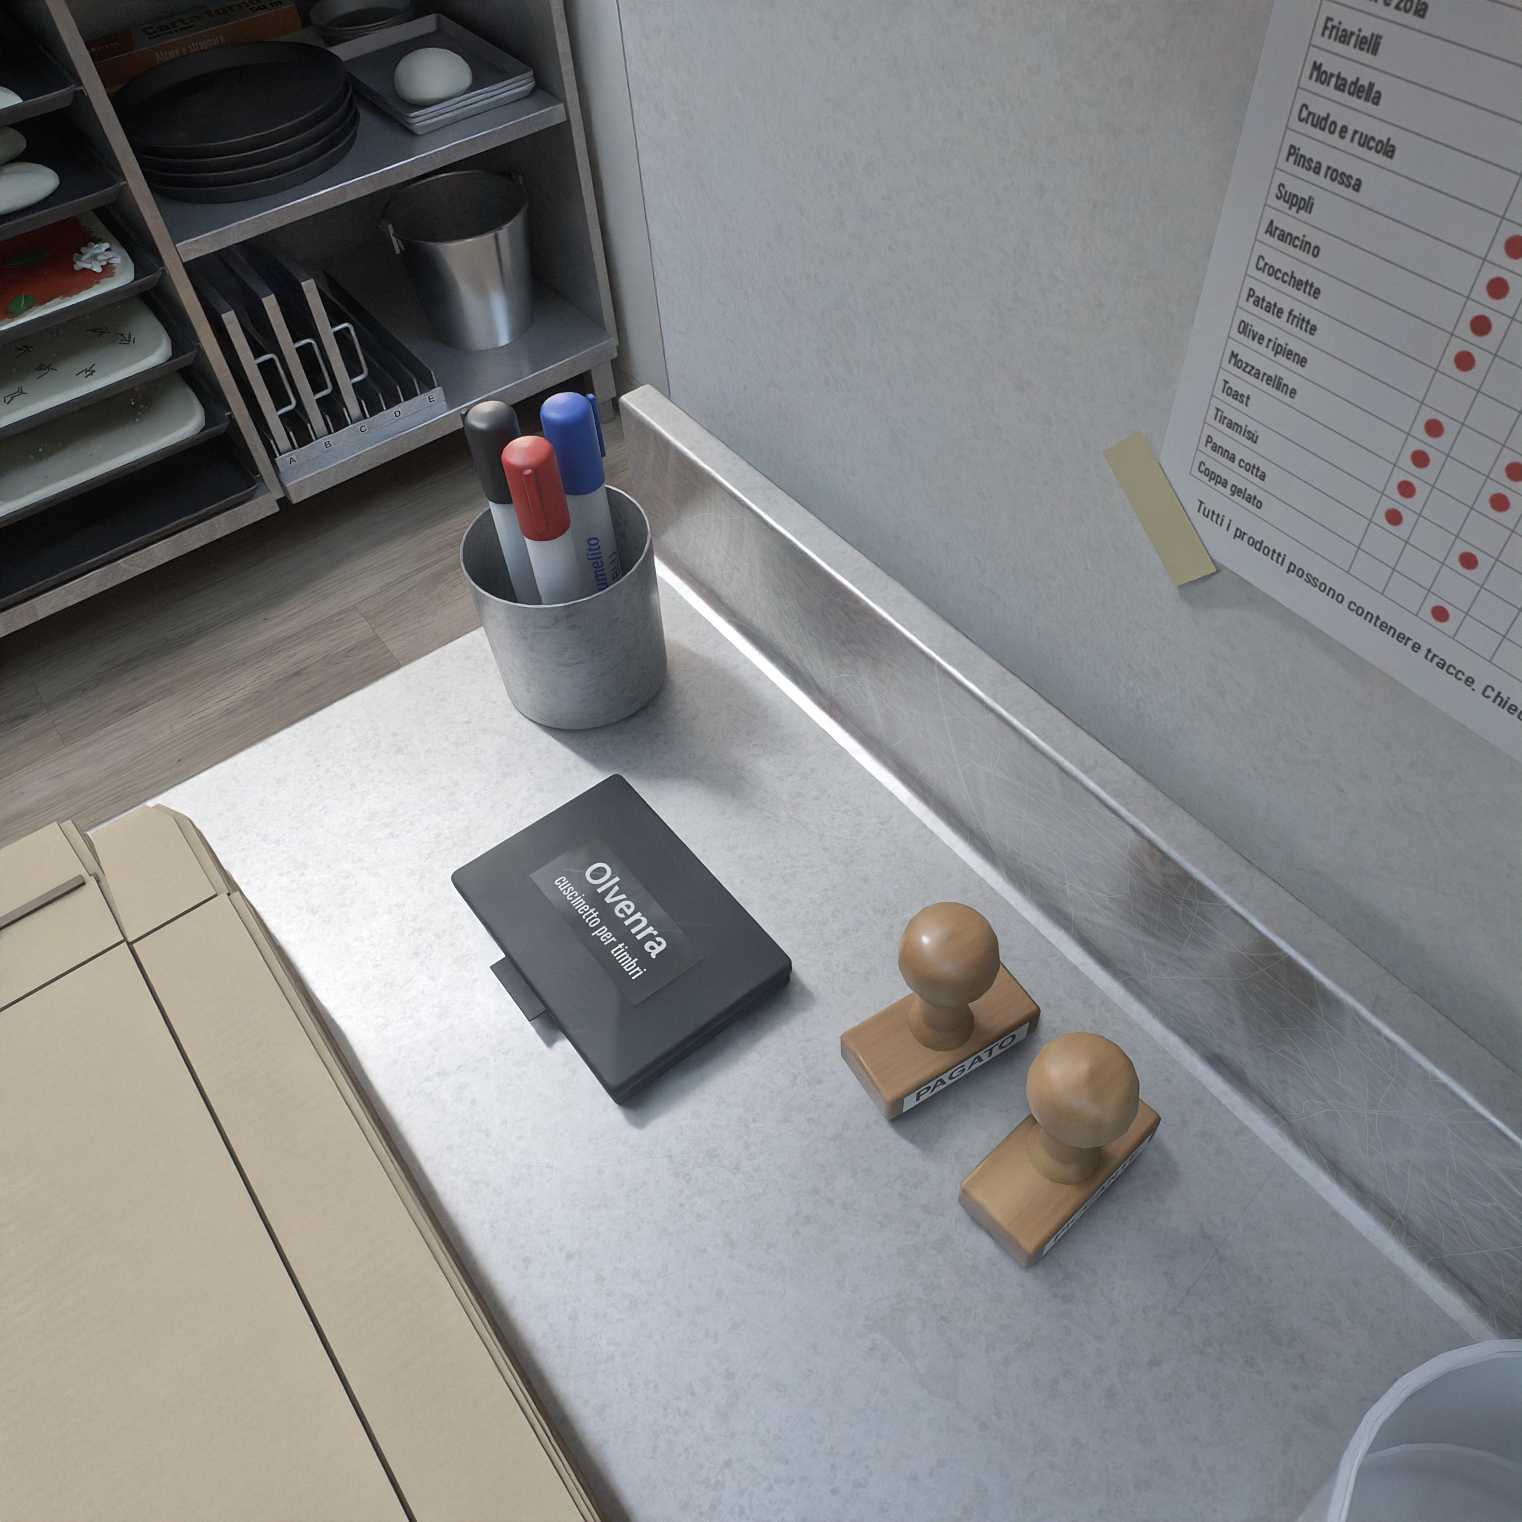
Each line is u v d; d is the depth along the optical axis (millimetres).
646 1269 383
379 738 530
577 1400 361
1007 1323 367
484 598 475
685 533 553
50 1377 322
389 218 1933
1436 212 250
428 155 1685
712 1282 379
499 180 1977
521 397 1974
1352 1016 340
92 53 1754
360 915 473
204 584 1971
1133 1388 354
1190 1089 409
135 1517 300
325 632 1884
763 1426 353
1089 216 325
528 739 524
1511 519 269
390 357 1924
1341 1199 382
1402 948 367
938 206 370
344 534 2029
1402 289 263
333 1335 324
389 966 458
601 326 2035
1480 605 286
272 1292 332
